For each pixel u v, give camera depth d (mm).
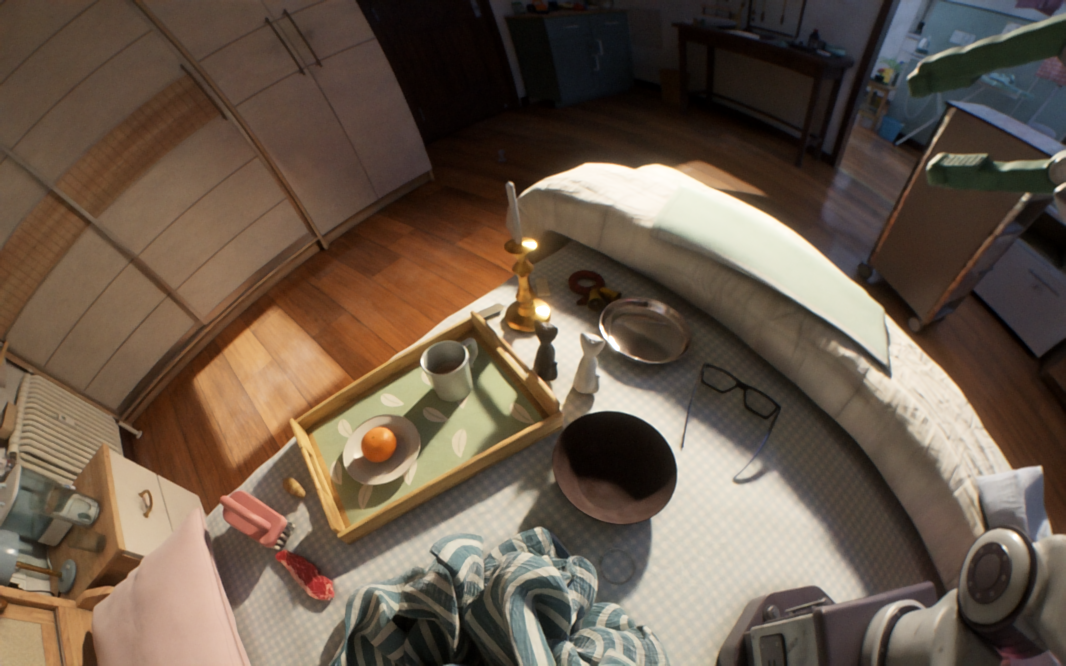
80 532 1014
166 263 1420
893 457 219
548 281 593
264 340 1714
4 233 868
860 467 301
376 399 678
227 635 627
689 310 466
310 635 641
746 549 392
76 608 895
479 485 578
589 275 547
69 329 1432
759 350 375
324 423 716
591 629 434
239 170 1183
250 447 1561
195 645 603
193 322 1782
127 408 1978
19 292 1130
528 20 702
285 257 1681
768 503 383
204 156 1055
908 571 238
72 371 1615
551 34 745
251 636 695
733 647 353
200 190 1191
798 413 365
